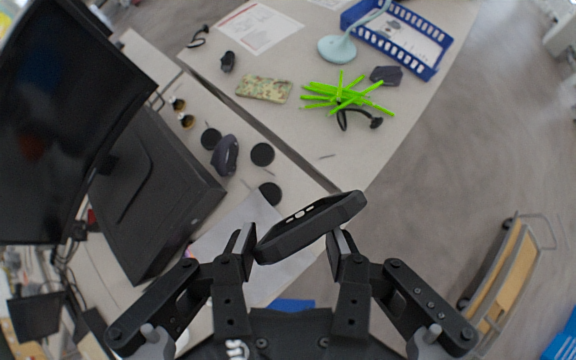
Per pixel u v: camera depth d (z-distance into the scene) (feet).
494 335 2.052
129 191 1.240
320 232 0.347
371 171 1.456
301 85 1.638
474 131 3.792
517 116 3.690
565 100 3.353
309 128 1.559
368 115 1.413
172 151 1.297
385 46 1.627
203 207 1.331
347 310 0.181
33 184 0.525
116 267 1.501
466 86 4.024
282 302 3.541
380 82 1.364
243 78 1.670
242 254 0.310
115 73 0.734
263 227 1.451
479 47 4.245
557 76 3.624
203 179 1.240
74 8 0.283
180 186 1.242
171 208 1.218
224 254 0.300
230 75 1.732
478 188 3.550
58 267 1.542
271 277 1.379
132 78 0.853
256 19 1.869
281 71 1.685
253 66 1.726
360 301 0.191
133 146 1.307
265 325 0.182
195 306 0.252
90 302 1.449
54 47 0.322
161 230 1.201
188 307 0.248
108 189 1.270
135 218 1.238
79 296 1.475
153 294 0.196
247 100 1.658
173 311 0.202
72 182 0.833
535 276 2.694
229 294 0.202
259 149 1.529
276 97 1.599
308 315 0.199
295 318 0.192
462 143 3.779
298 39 1.748
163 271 1.456
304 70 1.666
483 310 2.264
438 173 3.731
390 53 1.569
